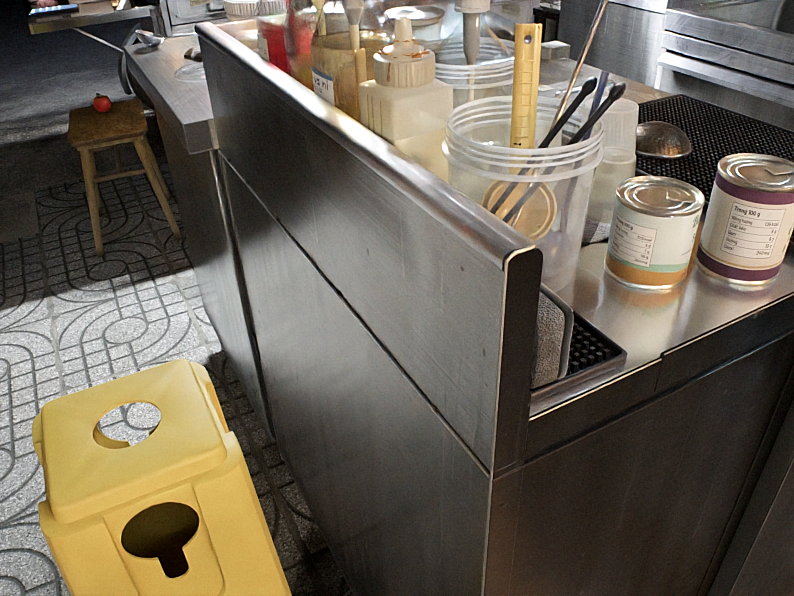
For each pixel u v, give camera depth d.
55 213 2.653
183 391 0.383
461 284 0.433
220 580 0.385
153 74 1.222
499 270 0.385
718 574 0.887
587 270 0.618
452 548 0.600
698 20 1.754
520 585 0.599
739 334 0.555
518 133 0.589
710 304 0.567
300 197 0.706
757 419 0.678
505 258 0.374
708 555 0.829
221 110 0.931
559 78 1.105
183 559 0.526
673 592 0.835
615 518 0.626
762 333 0.576
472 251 0.407
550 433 0.486
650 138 0.795
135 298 2.115
